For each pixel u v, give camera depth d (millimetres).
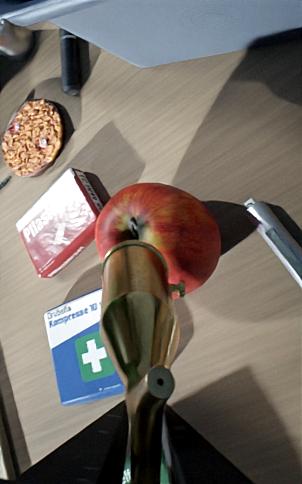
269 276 244
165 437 139
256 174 263
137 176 316
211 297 260
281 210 249
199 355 256
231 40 271
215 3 231
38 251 335
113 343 155
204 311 261
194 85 307
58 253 322
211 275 264
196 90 305
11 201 393
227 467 111
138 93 336
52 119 376
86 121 362
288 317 233
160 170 306
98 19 262
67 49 381
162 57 310
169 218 230
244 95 282
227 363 245
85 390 281
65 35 387
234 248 260
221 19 246
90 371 282
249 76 283
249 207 249
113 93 352
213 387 246
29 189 382
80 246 318
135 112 333
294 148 254
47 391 315
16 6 233
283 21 244
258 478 222
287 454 217
